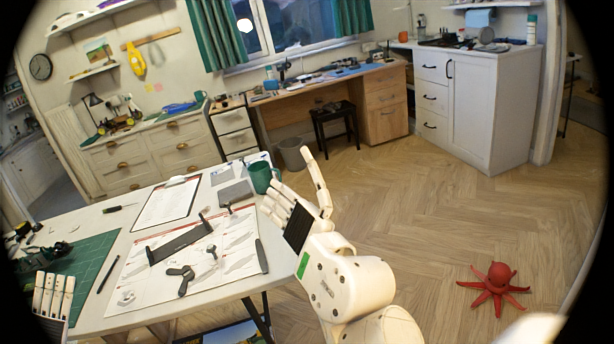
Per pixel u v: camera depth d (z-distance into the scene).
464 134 1.943
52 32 1.873
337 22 2.462
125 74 2.350
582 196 1.422
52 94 2.243
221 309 1.399
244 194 0.921
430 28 2.502
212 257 0.703
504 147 1.740
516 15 1.594
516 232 1.374
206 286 0.620
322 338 1.155
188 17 2.288
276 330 1.234
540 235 1.306
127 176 2.316
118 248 0.828
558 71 1.465
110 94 2.385
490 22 1.825
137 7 2.154
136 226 0.916
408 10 2.690
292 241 0.460
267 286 0.600
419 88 2.317
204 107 2.297
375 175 2.188
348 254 0.418
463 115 1.894
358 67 2.398
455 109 1.959
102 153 2.183
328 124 3.020
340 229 1.740
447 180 1.920
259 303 1.388
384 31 2.730
